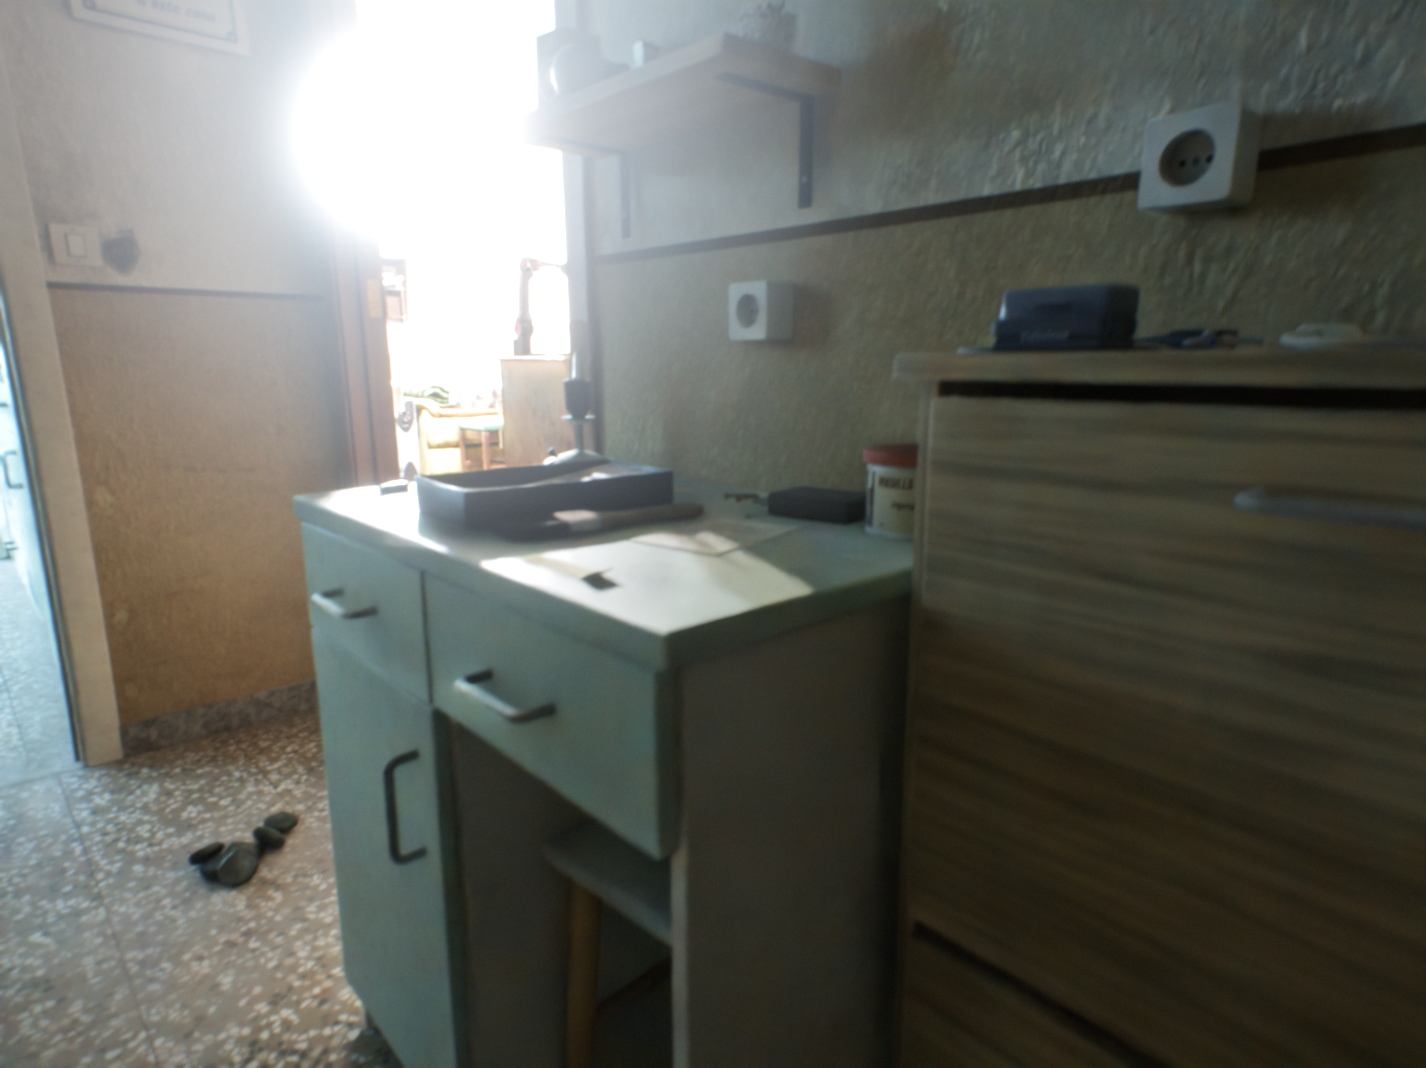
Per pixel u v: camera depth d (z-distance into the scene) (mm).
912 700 670
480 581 719
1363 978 459
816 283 996
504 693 719
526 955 955
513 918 935
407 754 879
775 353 1060
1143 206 685
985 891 626
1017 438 556
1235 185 645
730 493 1078
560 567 705
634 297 1252
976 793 619
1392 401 610
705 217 1118
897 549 766
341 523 954
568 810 962
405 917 985
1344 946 463
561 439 3631
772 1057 692
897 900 782
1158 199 677
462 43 4843
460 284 7336
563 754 659
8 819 1807
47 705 2382
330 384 2245
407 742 904
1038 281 801
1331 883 463
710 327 1140
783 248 1026
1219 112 639
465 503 847
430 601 807
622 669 581
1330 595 444
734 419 1131
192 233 2003
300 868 1616
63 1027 1254
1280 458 451
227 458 2116
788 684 636
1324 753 456
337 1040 1216
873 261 933
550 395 3645
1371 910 452
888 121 896
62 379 1881
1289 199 653
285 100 2087
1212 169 647
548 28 4616
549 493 896
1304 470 444
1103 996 570
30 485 1915
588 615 600
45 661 2721
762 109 996
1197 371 468
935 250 876
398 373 6675
